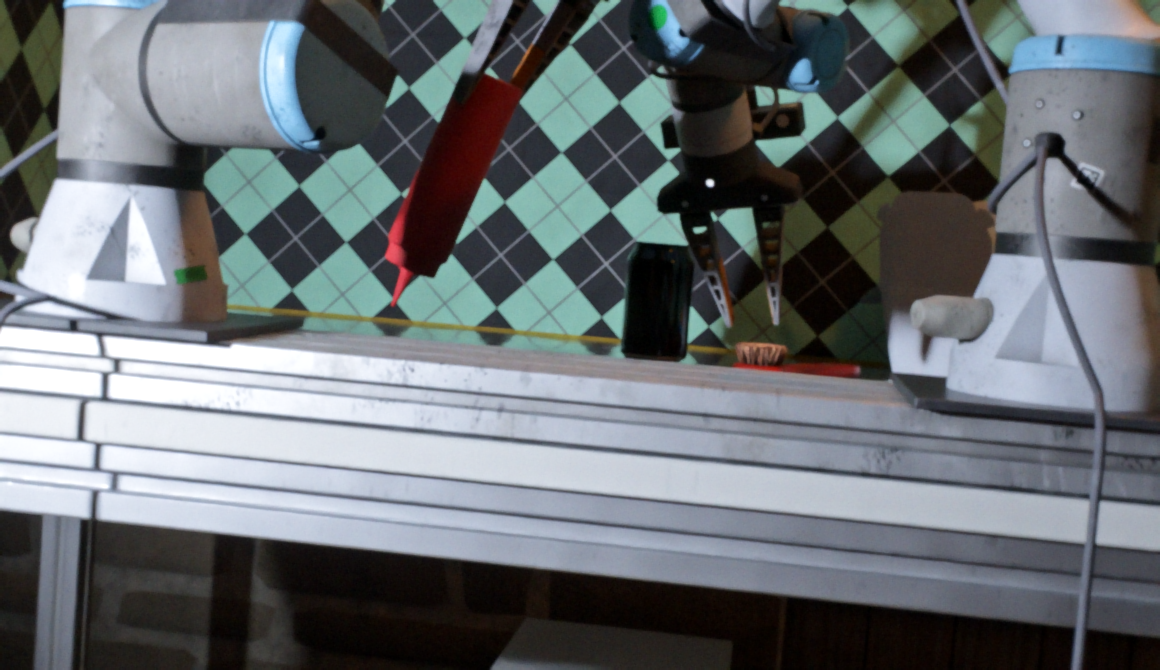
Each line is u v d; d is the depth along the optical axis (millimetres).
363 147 1804
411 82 1792
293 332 997
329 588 2301
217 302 957
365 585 2293
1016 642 2301
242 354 883
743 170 1282
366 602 2297
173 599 2336
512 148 1780
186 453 889
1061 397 836
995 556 830
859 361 1740
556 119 1772
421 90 1791
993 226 1680
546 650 1481
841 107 1728
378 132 1801
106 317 909
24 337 901
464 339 1616
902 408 835
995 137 1707
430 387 870
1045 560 827
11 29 1667
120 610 2349
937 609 836
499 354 953
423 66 1789
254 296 1831
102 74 914
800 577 845
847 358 1741
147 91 897
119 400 899
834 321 1741
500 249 1788
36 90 1735
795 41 1145
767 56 1127
